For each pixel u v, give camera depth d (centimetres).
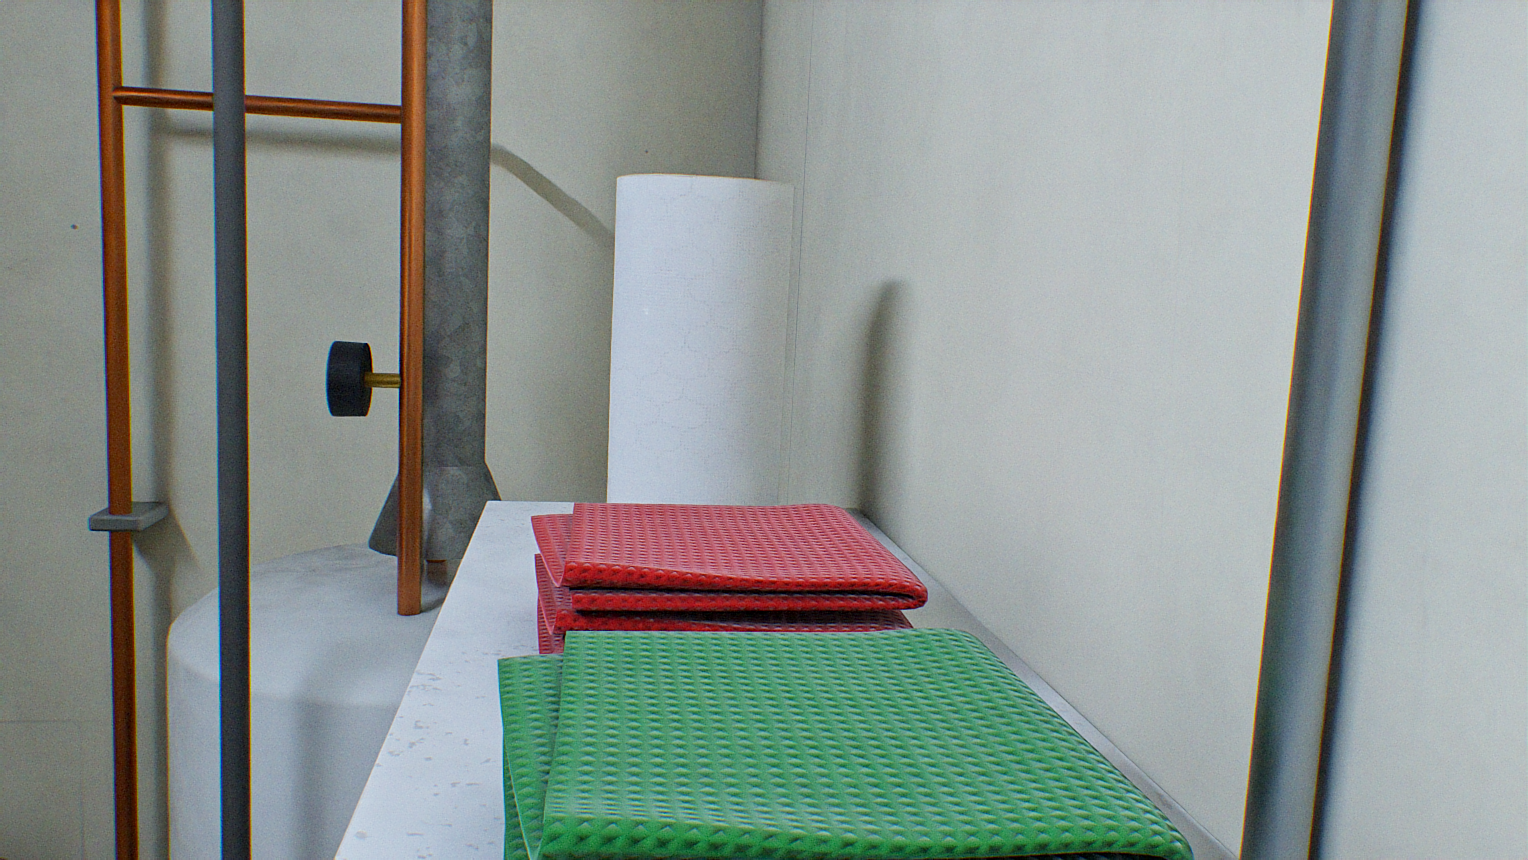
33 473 148.6
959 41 69.7
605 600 46.6
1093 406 49.8
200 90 145.3
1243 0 39.3
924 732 32.9
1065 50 54.0
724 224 69.5
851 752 31.3
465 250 115.1
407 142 105.8
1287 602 32.4
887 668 38.1
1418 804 30.1
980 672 37.6
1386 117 30.5
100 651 152.7
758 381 72.2
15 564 149.8
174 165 146.0
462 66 112.5
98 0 134.6
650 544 53.5
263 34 145.4
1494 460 27.9
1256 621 37.4
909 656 39.3
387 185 149.8
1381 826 31.4
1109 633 47.7
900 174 82.1
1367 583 32.2
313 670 100.1
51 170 144.2
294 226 148.9
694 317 70.0
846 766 30.4
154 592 152.6
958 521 67.2
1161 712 43.3
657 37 151.9
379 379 108.6
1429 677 29.8
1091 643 49.4
